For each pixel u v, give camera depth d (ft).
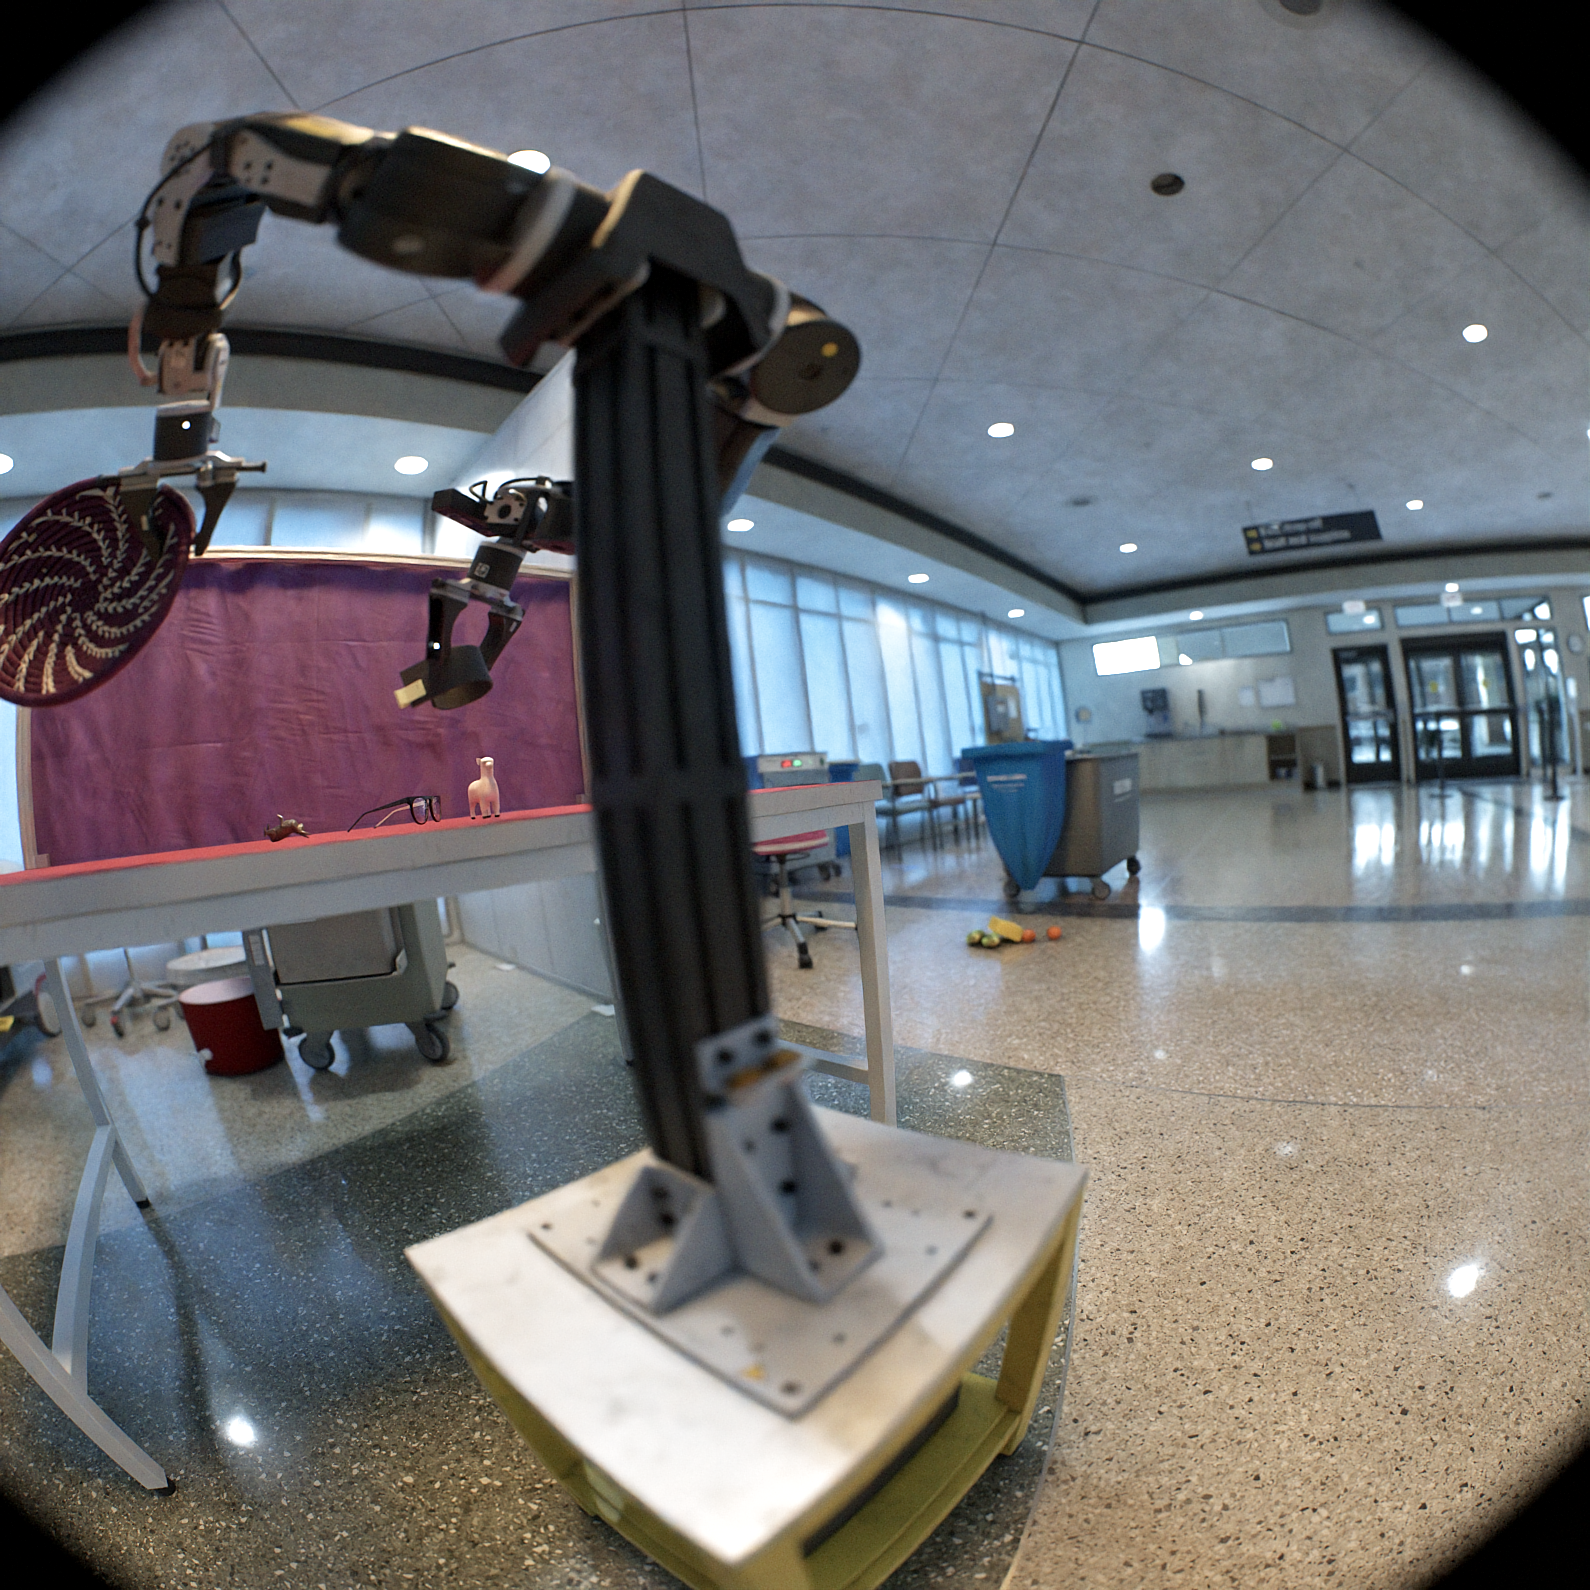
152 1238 2.030
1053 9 1.821
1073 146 4.110
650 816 1.015
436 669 2.147
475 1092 4.871
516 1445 1.391
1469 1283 0.986
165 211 0.459
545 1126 4.305
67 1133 2.760
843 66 3.222
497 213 0.720
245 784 3.464
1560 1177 1.087
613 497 1.013
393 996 5.260
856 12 2.336
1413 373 6.585
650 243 0.877
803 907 12.173
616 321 1.010
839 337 1.321
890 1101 3.586
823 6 2.265
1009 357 9.788
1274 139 2.697
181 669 3.104
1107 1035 4.876
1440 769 14.743
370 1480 1.002
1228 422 11.058
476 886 1.962
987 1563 0.773
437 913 7.219
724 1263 1.021
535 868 2.122
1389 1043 3.238
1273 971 5.321
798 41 2.827
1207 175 3.911
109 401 4.243
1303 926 6.404
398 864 1.748
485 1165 3.687
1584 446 5.136
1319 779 22.745
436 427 8.152
